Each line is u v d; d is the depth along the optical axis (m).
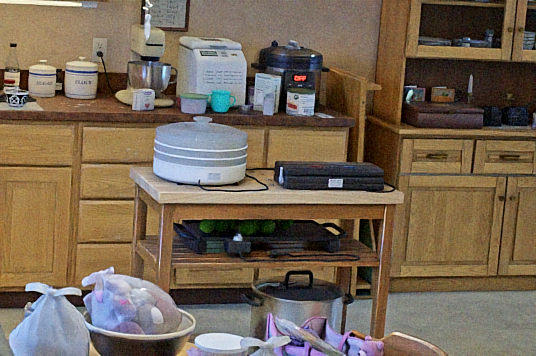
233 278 6.604
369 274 7.001
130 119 6.292
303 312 5.124
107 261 6.398
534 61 7.204
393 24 7.085
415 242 7.071
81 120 6.224
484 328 6.632
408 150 6.959
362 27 7.234
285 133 6.545
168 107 6.548
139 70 6.466
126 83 6.887
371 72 7.297
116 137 6.300
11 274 6.274
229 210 4.921
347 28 7.210
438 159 7.030
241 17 7.025
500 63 7.494
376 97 7.276
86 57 6.823
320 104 7.024
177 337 3.268
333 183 5.039
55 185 6.266
